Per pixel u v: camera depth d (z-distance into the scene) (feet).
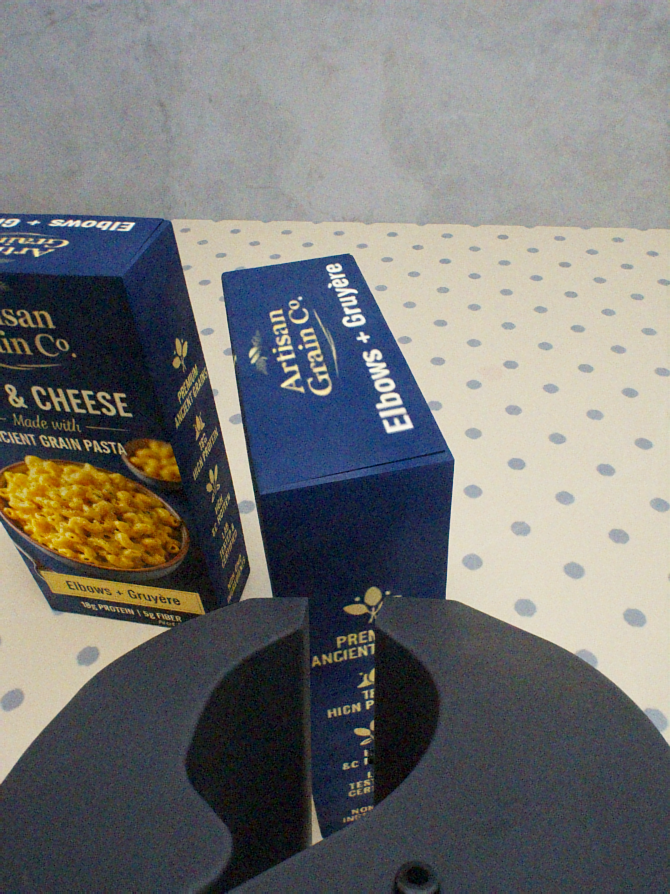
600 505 1.359
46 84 2.224
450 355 1.767
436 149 2.187
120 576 1.099
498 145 2.151
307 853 0.180
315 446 0.495
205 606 1.115
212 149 2.292
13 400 0.861
